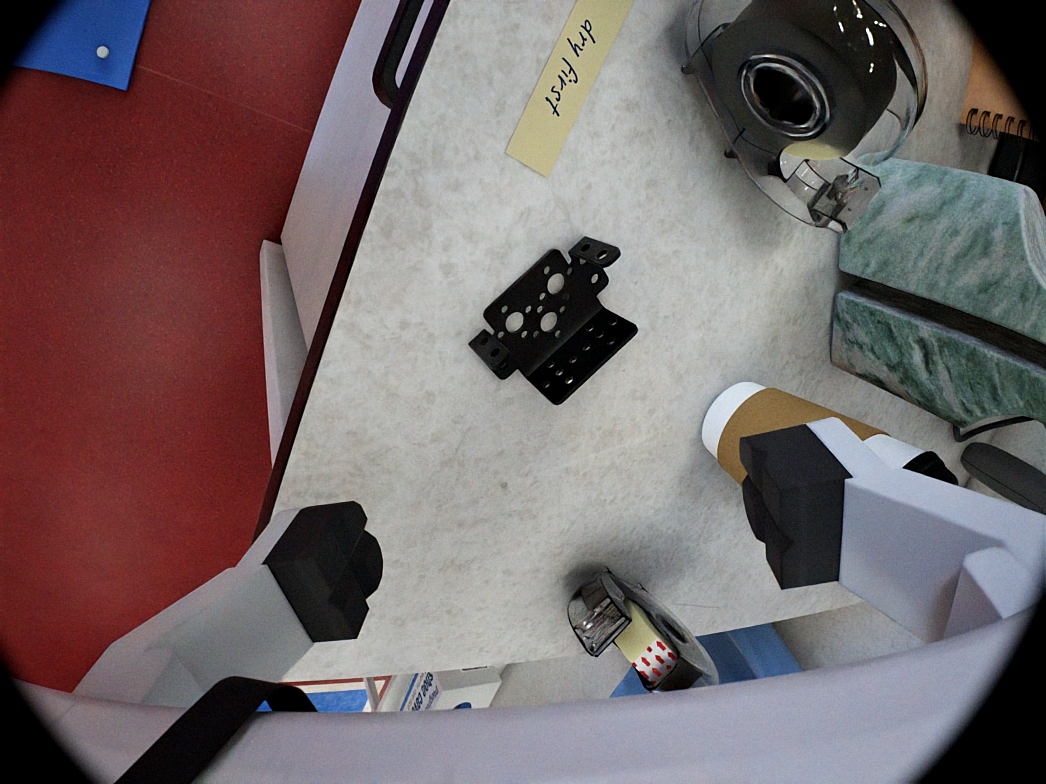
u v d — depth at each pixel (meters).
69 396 0.895
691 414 0.256
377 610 0.221
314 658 0.218
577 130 0.167
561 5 0.147
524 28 0.146
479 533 0.227
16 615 1.002
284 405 0.387
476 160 0.157
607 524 0.265
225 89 0.810
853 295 0.260
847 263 0.251
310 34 0.828
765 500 0.069
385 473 0.192
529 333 0.190
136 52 0.723
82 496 0.979
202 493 1.096
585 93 0.162
